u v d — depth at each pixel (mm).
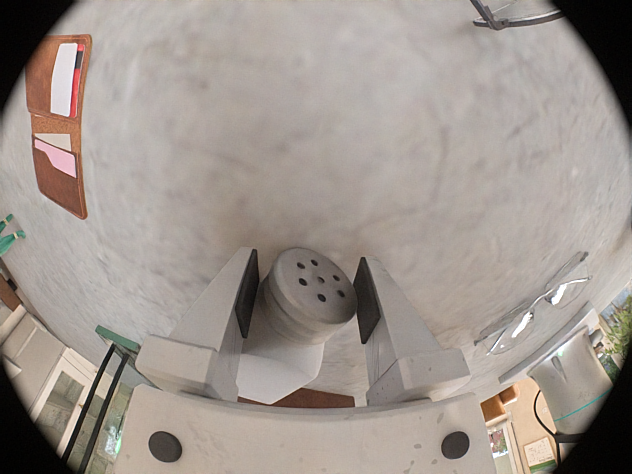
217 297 69
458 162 79
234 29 54
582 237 94
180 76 63
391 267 112
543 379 196
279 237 104
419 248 105
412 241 103
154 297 140
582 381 123
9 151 62
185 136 77
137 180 88
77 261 128
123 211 98
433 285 120
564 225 90
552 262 109
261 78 66
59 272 144
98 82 57
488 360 200
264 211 97
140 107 68
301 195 92
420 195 89
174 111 71
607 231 87
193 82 65
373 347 75
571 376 144
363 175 86
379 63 61
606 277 124
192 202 95
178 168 85
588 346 147
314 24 54
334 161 83
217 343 55
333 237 103
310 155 82
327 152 81
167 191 92
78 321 216
